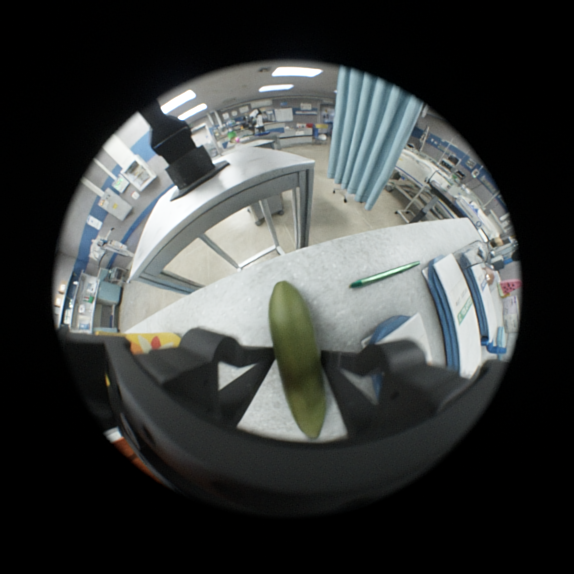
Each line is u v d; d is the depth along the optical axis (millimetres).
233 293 121
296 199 234
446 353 62
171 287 232
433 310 85
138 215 1085
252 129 736
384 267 109
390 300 99
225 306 118
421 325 65
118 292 1446
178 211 140
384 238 119
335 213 1244
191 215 132
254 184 144
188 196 155
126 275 1808
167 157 86
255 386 52
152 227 156
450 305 62
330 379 59
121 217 769
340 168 814
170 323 122
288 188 180
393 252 113
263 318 110
